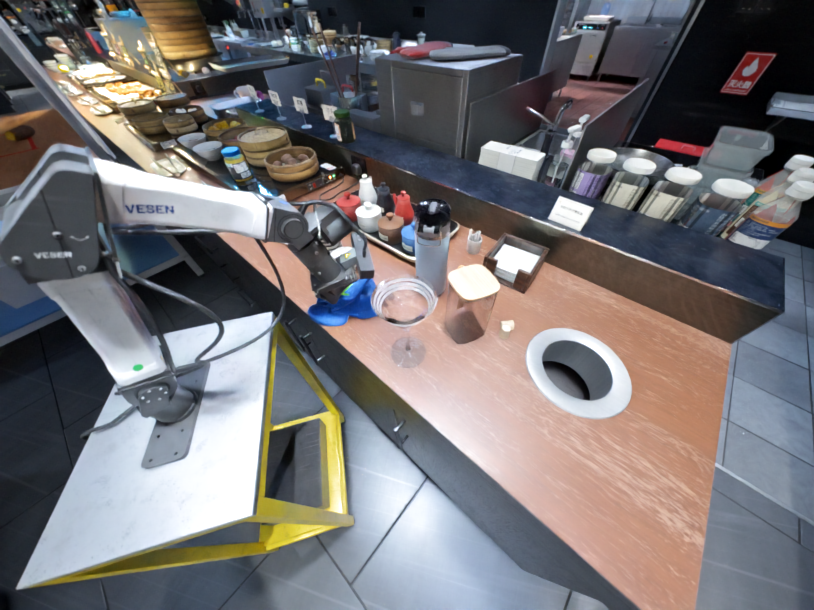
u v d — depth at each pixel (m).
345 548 1.037
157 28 2.630
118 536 0.412
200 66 2.872
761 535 1.038
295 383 1.479
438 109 1.034
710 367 0.586
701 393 0.550
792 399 1.370
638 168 0.743
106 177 0.282
